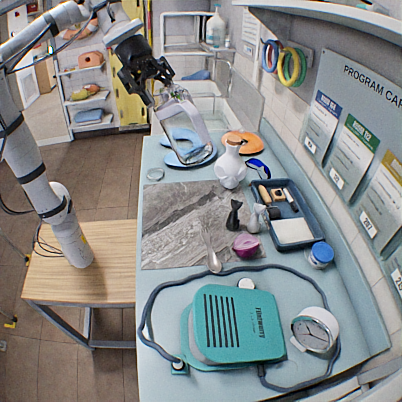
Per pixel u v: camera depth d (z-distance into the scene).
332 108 0.638
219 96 1.716
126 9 1.926
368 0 0.275
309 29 0.660
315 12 0.364
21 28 3.191
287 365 0.491
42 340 1.240
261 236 0.784
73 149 2.828
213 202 0.888
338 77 0.575
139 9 1.952
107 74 2.487
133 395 1.076
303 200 0.849
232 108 1.555
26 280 0.747
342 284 0.645
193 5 2.040
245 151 1.091
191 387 0.462
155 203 0.879
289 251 0.740
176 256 0.724
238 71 1.542
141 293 0.637
